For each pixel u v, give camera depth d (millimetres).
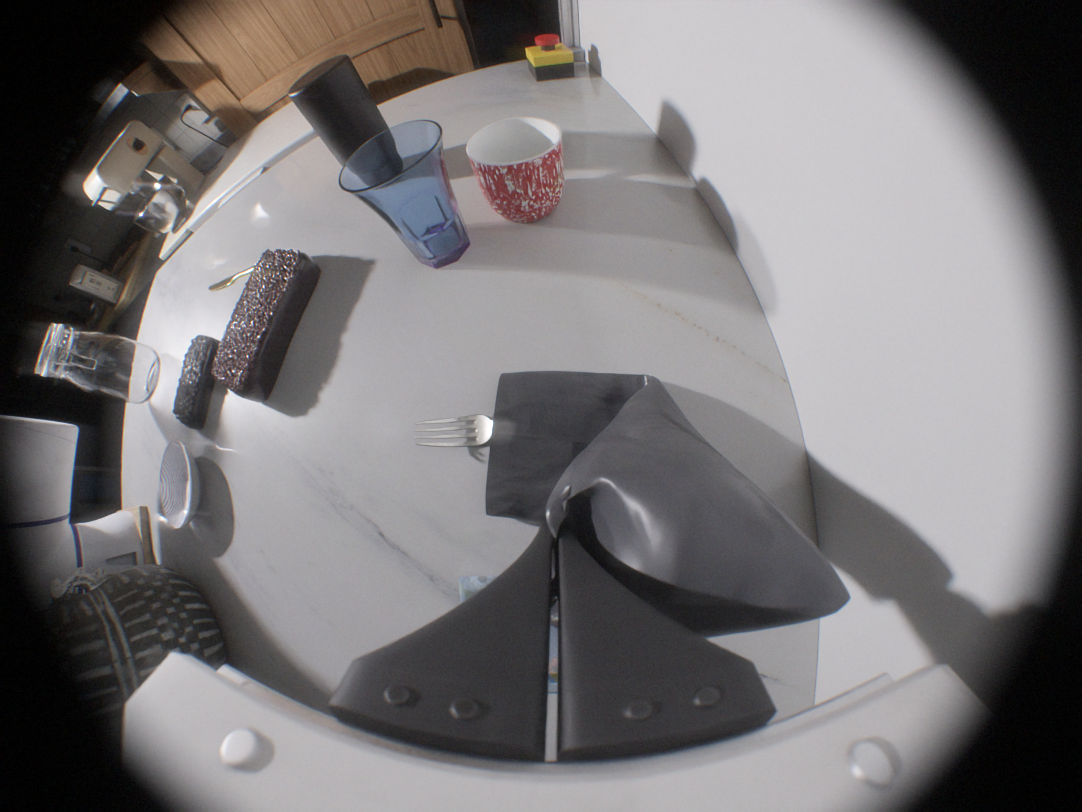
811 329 204
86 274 482
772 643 212
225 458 315
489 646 53
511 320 294
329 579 271
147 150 383
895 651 106
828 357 190
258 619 271
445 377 292
